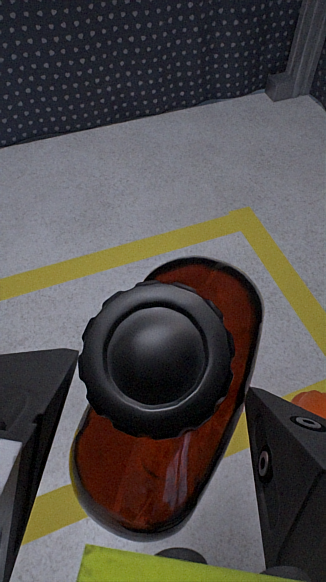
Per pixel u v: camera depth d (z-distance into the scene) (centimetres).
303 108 87.9
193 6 73.1
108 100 79.8
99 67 74.7
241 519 44.7
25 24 66.3
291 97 89.6
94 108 79.6
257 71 87.7
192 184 73.9
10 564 7.6
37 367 10.0
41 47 69.2
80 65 72.9
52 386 8.9
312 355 55.8
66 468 47.1
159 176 74.9
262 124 84.4
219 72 84.8
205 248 65.7
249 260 64.6
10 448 5.8
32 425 6.9
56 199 71.0
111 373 9.0
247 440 49.3
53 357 11.1
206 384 8.8
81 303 59.5
